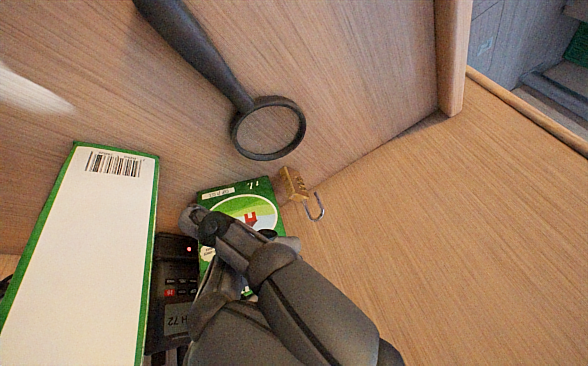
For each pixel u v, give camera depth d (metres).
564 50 1.505
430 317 0.202
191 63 0.133
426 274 0.215
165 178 0.222
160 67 0.142
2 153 0.156
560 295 0.165
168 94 0.157
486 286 0.189
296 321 0.052
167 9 0.109
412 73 0.207
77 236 0.127
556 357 0.157
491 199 0.208
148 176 0.177
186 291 0.299
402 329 0.210
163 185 0.229
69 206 0.134
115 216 0.145
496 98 0.235
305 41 0.155
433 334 0.197
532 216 0.189
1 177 0.170
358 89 0.203
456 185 0.227
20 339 0.095
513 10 1.137
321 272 0.274
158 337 0.247
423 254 0.222
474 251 0.201
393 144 0.281
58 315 0.105
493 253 0.194
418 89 0.226
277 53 0.156
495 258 0.192
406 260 0.228
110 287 0.122
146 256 0.142
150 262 0.142
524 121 0.215
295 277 0.061
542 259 0.177
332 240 0.281
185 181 0.234
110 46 0.126
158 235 0.293
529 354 0.164
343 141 0.258
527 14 1.182
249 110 0.173
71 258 0.120
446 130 0.252
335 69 0.180
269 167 0.256
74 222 0.131
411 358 0.199
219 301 0.067
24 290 0.104
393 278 0.229
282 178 0.257
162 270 0.290
